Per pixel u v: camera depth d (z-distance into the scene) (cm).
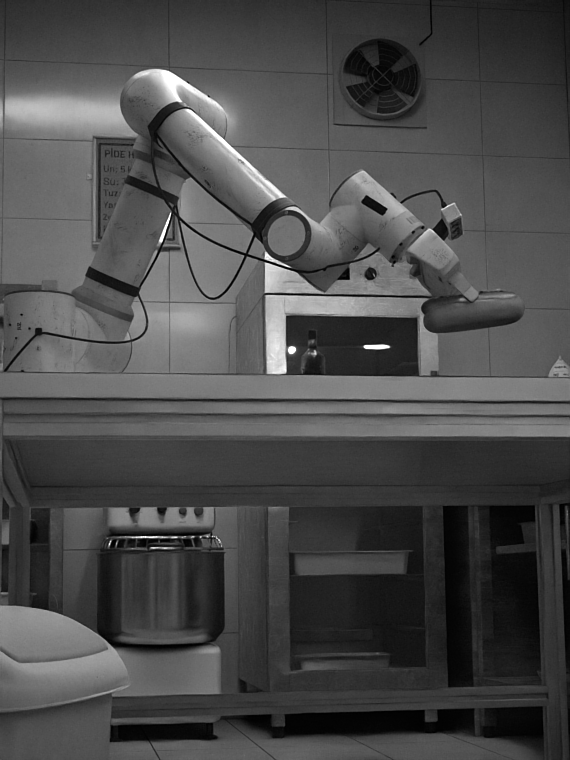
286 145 528.9
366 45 539.4
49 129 515.2
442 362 526.6
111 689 123.9
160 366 509.4
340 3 540.4
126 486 319.3
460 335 529.2
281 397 173.2
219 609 436.4
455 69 544.2
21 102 514.9
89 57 521.4
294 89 532.5
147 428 171.0
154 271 514.0
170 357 510.4
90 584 494.5
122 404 170.9
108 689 122.9
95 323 238.6
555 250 540.2
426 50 543.4
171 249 516.1
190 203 519.7
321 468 277.4
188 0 530.8
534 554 438.2
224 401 173.0
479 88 544.7
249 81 530.1
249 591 470.8
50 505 316.2
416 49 541.4
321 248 213.4
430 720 439.0
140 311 511.0
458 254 533.7
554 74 550.6
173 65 526.2
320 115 532.7
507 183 540.9
